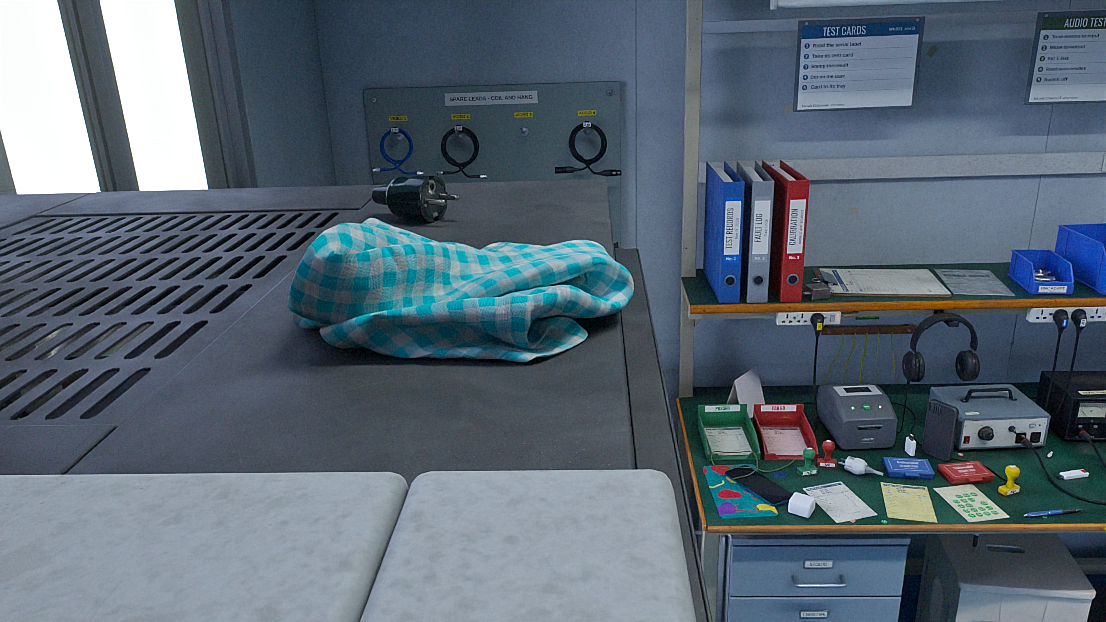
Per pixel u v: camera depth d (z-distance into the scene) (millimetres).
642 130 2330
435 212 668
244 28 1798
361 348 422
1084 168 2303
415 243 431
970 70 2241
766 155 2341
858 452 2148
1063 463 2066
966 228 2392
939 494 1956
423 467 310
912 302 2095
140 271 572
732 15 2216
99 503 149
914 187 2357
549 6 2225
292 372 397
